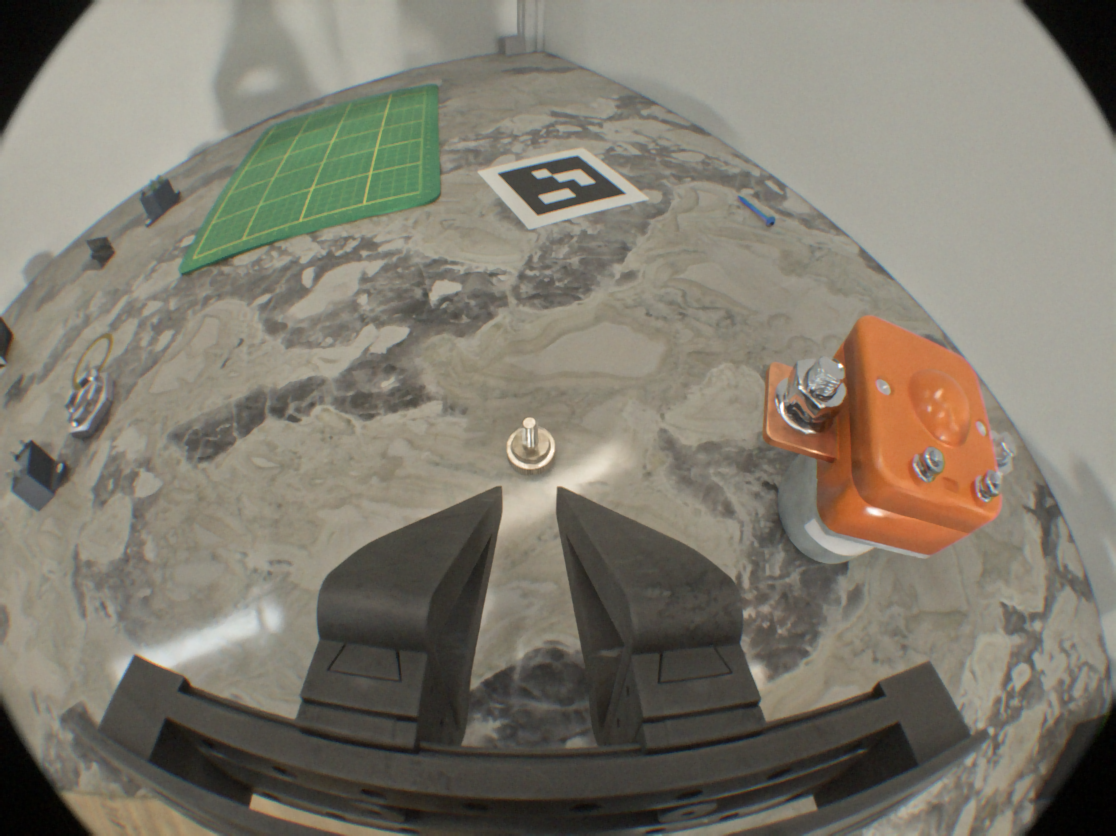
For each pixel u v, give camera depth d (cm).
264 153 36.0
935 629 14.3
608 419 19.9
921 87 16.4
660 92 39.1
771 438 12.5
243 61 34.9
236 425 19.3
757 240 27.3
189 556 15.7
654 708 5.8
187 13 23.6
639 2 33.1
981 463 9.7
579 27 43.3
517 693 14.0
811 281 25.5
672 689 6.1
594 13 39.5
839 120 24.0
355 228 27.4
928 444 10.1
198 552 15.8
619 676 7.4
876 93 19.8
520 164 31.5
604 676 9.4
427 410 19.9
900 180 22.1
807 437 12.5
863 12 16.1
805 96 25.3
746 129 32.5
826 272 26.1
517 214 27.7
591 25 41.3
